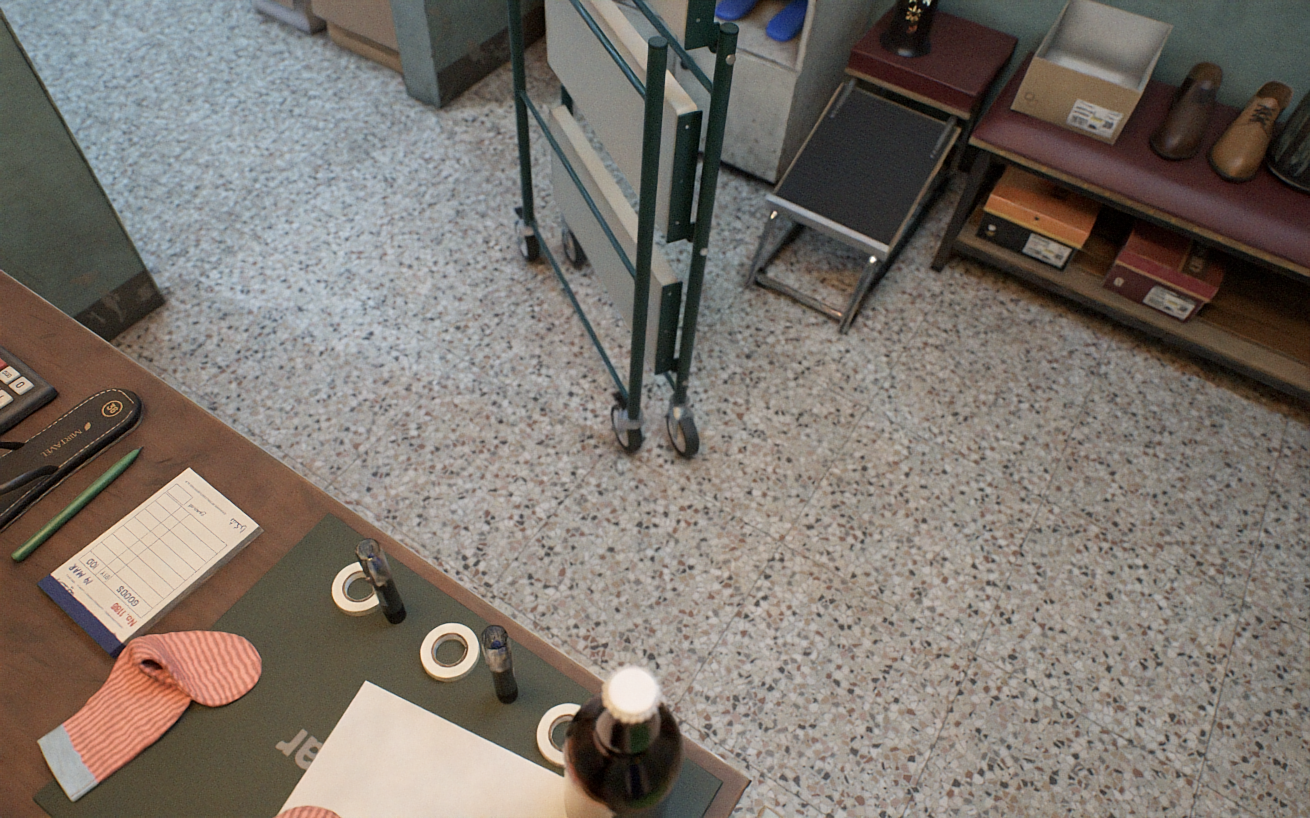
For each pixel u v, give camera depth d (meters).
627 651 1.539
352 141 2.371
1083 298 1.986
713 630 1.570
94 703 0.680
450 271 2.087
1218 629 1.613
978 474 1.801
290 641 0.720
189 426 0.849
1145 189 1.733
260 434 1.781
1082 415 1.908
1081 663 1.561
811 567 1.655
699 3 1.086
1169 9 1.882
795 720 1.478
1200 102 1.733
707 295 2.078
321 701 0.691
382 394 1.857
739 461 1.795
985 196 2.167
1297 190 1.694
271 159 2.310
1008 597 1.635
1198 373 1.999
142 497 0.799
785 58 2.046
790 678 1.522
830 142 2.002
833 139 2.003
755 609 1.599
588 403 1.867
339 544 0.776
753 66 2.057
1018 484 1.791
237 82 2.512
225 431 0.848
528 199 1.950
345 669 0.708
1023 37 2.089
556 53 1.618
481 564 1.629
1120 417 1.910
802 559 1.665
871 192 1.948
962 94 1.915
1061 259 1.988
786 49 2.070
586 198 1.538
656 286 1.503
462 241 2.152
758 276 2.073
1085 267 2.026
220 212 2.177
